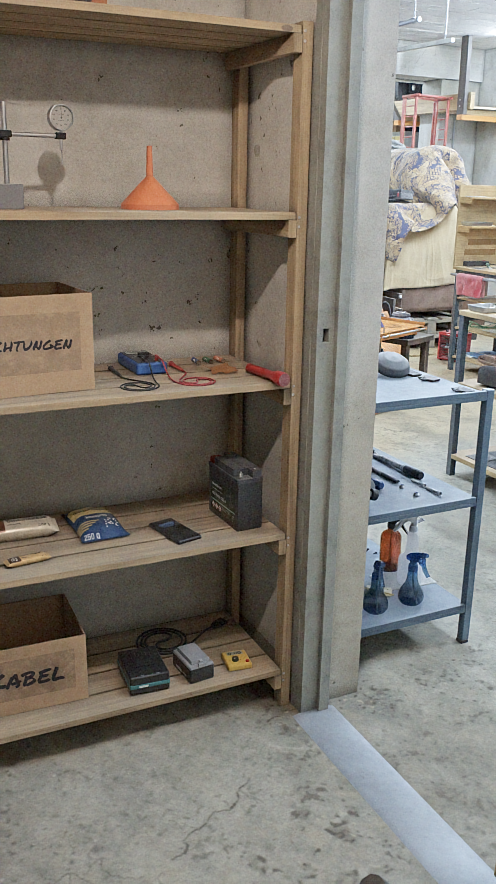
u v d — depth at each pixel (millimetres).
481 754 2238
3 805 2016
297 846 1912
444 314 8041
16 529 2184
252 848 1903
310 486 2202
